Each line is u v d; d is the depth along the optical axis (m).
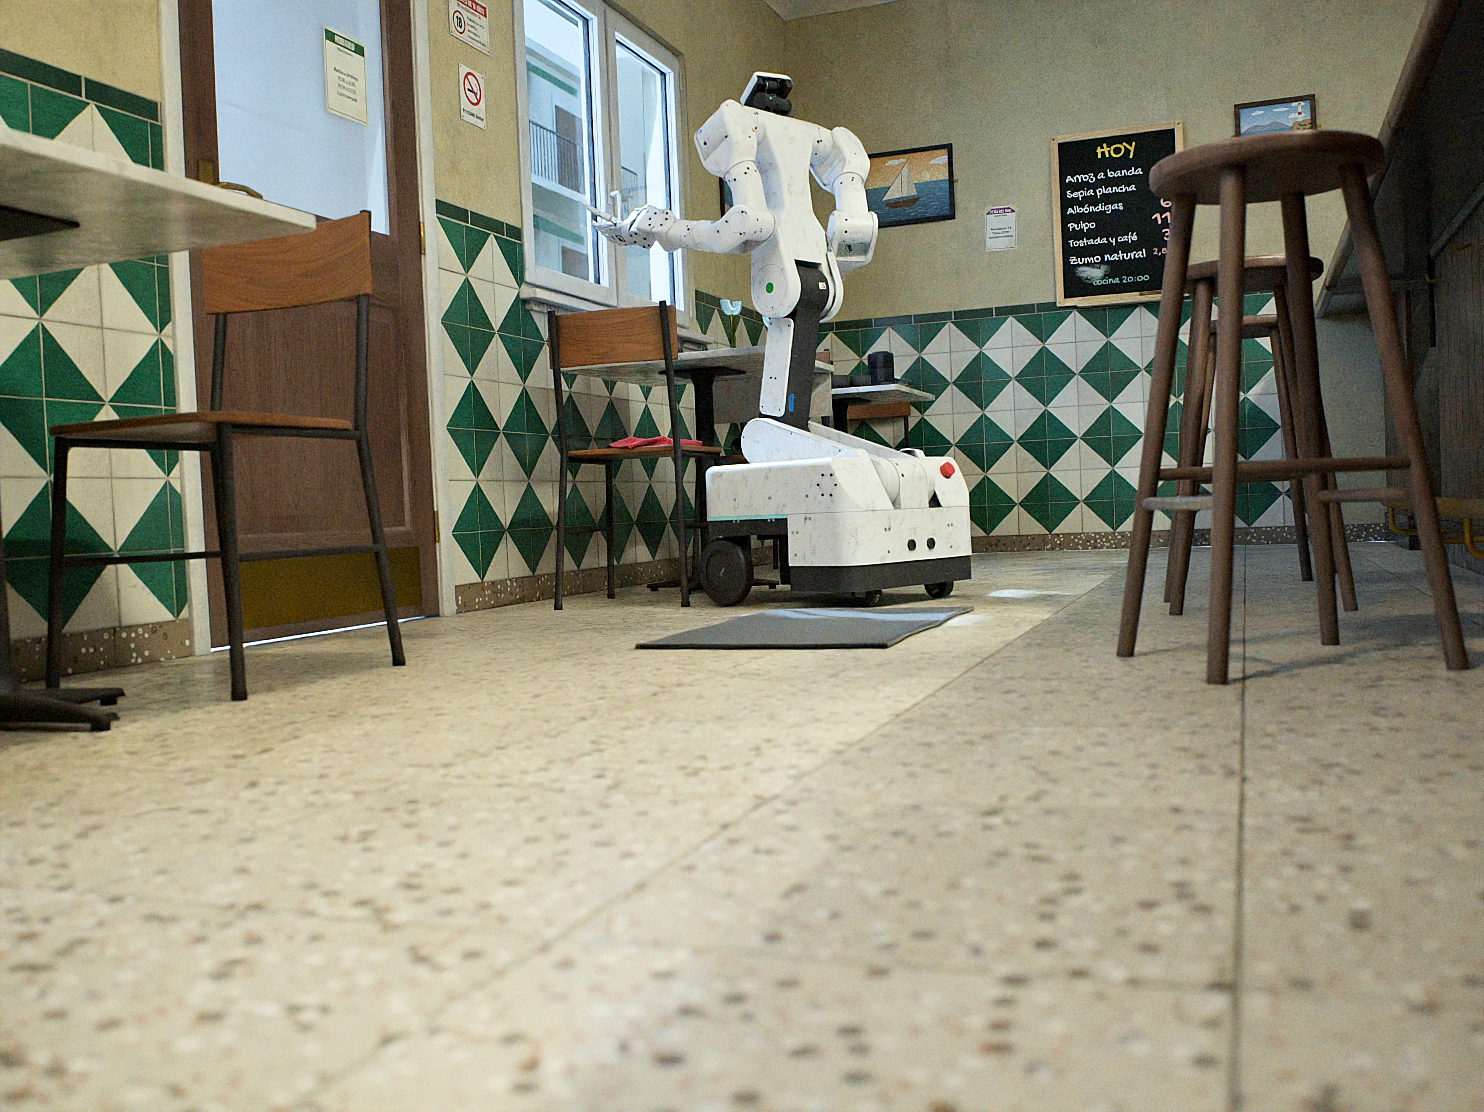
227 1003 0.721
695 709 1.744
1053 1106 0.558
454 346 3.777
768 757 1.384
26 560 2.417
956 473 3.583
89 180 1.655
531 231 4.227
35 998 0.737
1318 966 0.705
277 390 3.083
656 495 5.045
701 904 0.875
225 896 0.937
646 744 1.494
